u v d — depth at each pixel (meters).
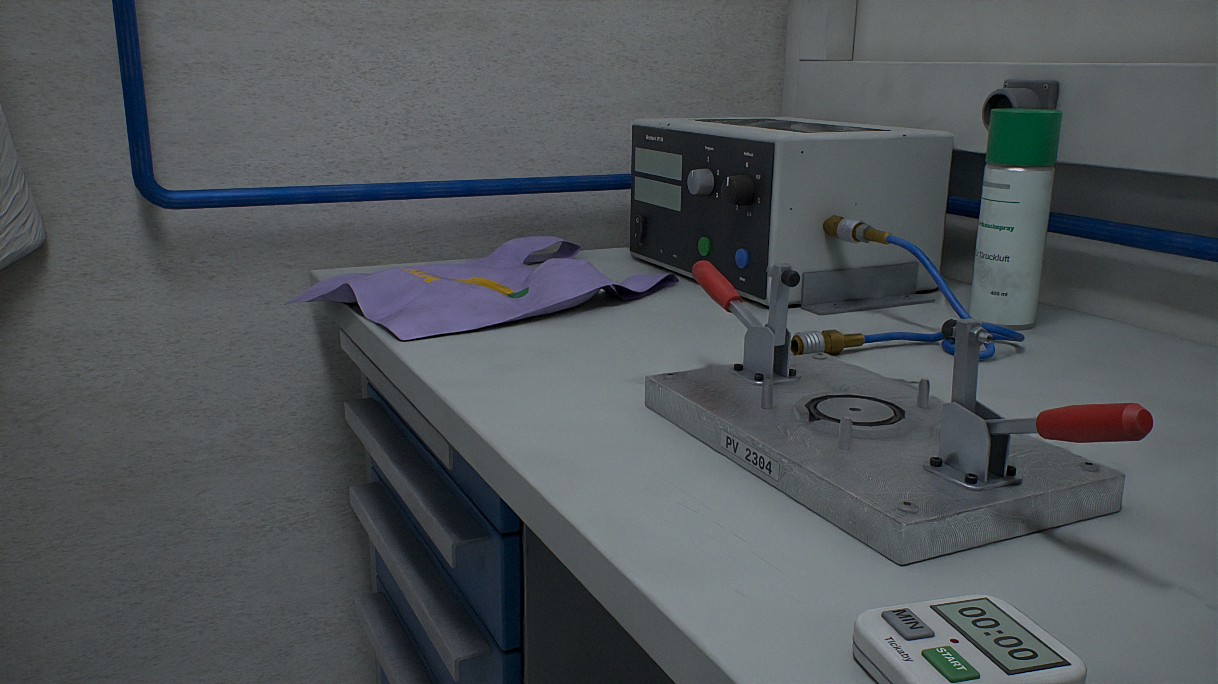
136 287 1.233
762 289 1.107
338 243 1.326
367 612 1.265
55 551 1.266
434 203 1.369
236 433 1.328
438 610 0.981
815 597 0.517
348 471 1.407
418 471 1.025
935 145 1.150
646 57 1.455
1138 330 1.049
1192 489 0.657
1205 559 0.564
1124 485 0.661
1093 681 0.451
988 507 0.568
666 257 1.289
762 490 0.644
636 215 1.339
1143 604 0.516
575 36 1.400
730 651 0.468
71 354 1.220
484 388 0.835
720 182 1.159
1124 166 1.009
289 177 1.280
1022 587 0.530
